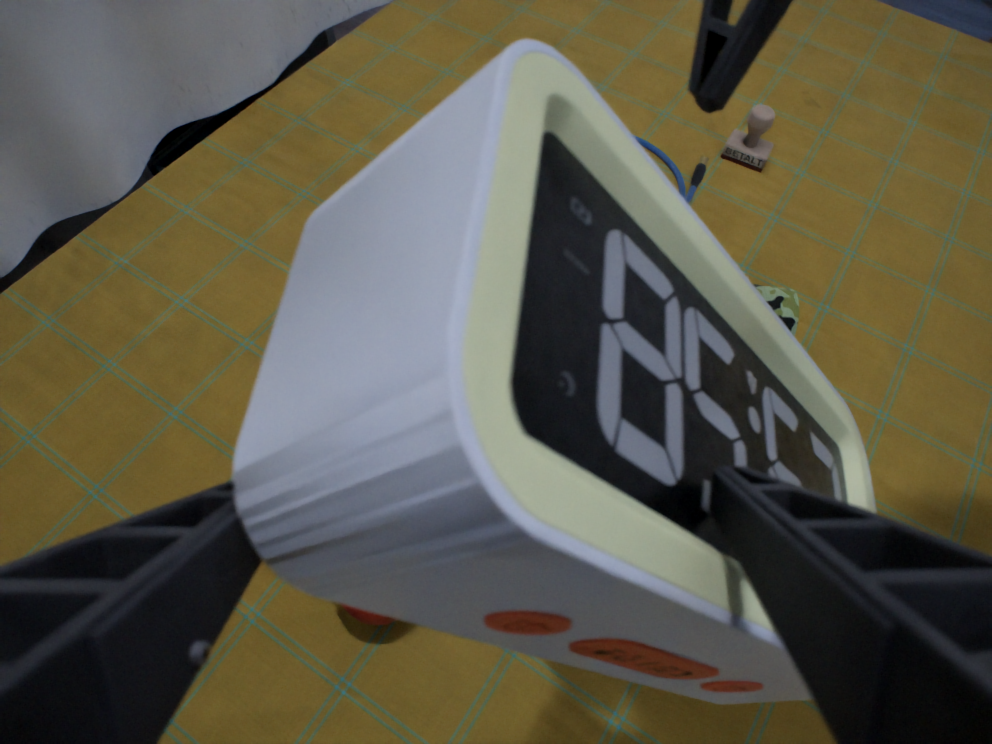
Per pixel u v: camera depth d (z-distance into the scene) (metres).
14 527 0.459
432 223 0.078
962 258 0.622
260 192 0.632
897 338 0.570
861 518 0.082
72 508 0.468
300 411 0.080
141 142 0.635
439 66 0.741
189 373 0.528
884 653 0.057
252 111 0.692
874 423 0.527
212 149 0.661
